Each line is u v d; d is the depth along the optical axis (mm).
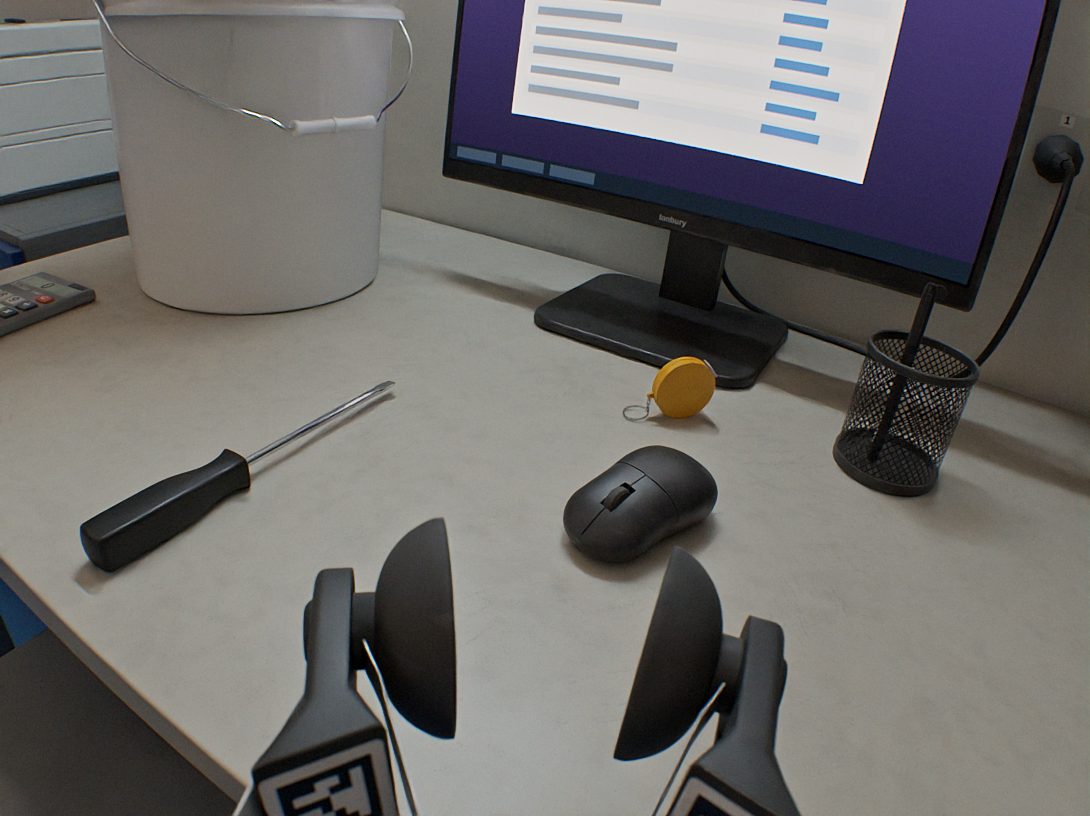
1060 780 290
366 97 635
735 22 562
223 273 629
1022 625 385
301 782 91
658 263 857
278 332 631
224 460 419
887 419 507
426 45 902
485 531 422
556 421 543
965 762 300
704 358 644
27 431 454
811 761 300
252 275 637
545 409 557
